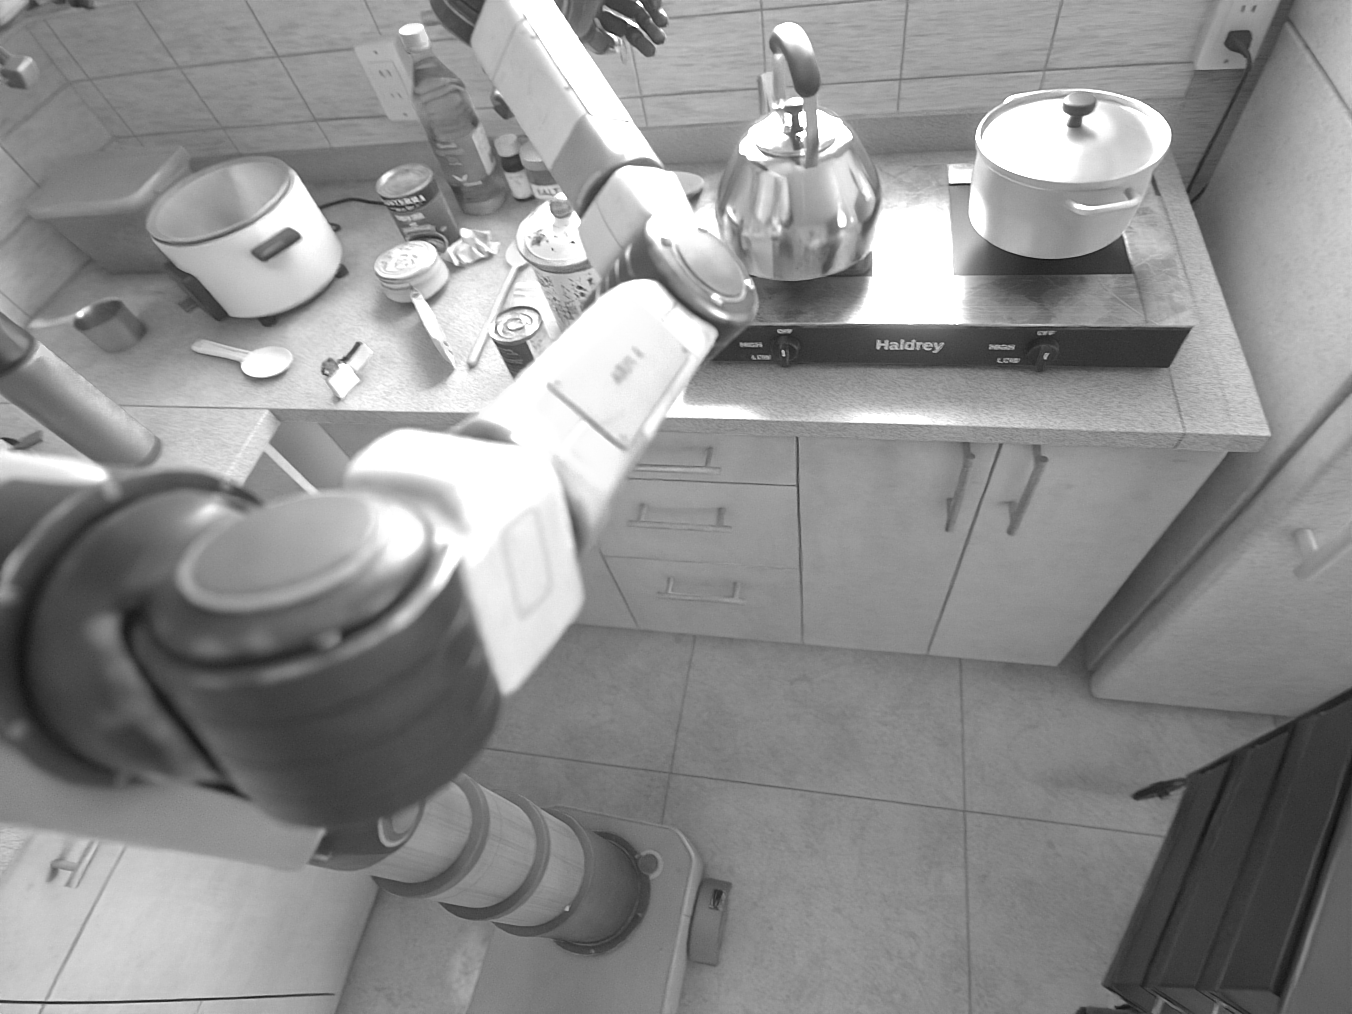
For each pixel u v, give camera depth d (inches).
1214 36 35.35
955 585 47.18
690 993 50.68
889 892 52.34
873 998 48.97
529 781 60.75
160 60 46.64
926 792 55.73
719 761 59.39
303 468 47.58
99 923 33.30
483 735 10.53
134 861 34.88
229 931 40.85
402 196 41.26
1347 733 31.93
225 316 42.69
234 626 8.00
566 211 31.99
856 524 42.76
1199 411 30.31
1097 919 49.57
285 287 41.80
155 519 9.46
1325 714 34.92
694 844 56.11
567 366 13.88
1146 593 47.23
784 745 59.33
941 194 36.13
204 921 39.12
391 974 54.11
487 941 54.41
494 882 28.50
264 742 8.41
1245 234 37.61
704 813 57.28
